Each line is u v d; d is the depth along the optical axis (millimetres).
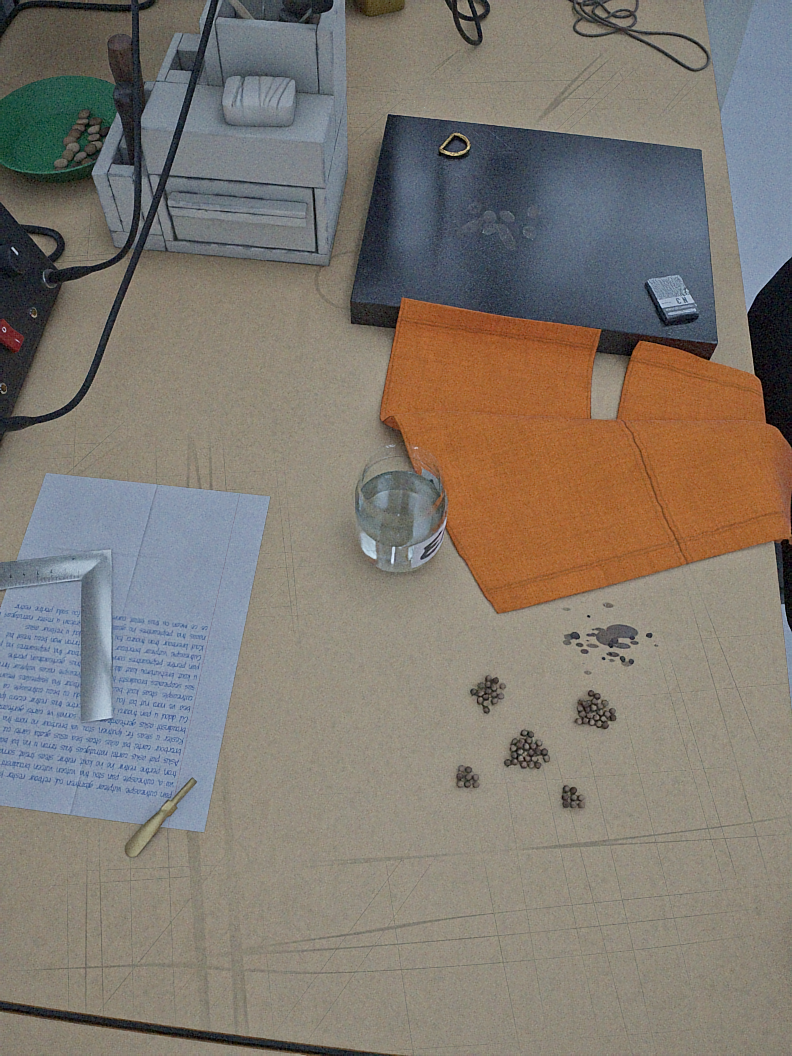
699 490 699
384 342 770
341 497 695
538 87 948
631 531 684
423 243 787
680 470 704
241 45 691
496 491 698
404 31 991
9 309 717
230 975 531
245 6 725
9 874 555
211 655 629
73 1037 512
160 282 797
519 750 599
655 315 754
